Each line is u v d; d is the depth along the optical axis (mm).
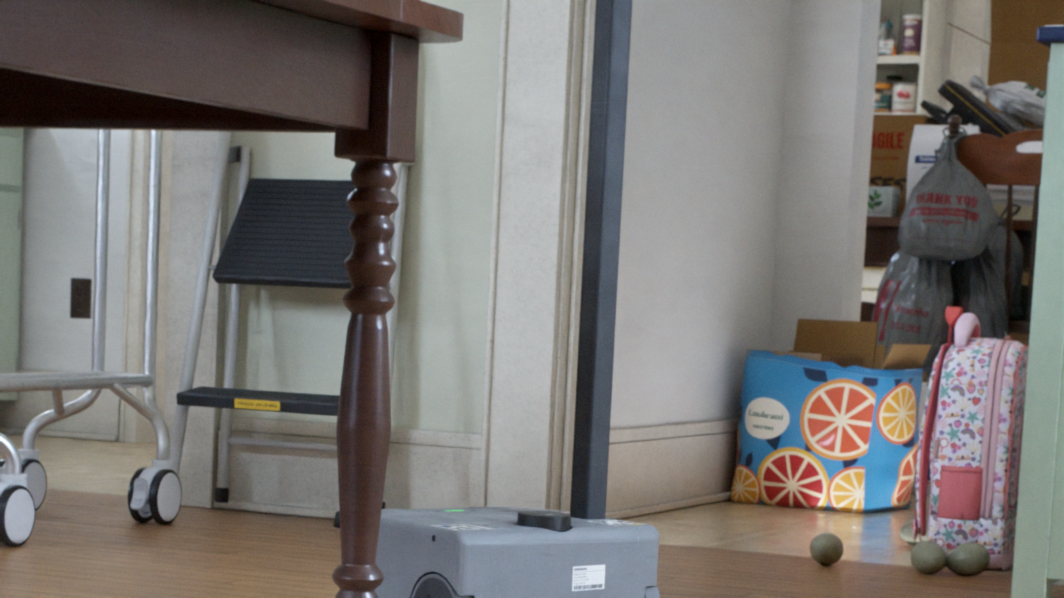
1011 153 6412
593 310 3163
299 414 4747
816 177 5798
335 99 2490
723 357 5579
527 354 4501
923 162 6819
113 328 6710
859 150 5807
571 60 4436
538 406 4500
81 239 6732
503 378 4526
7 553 3872
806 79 5789
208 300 4794
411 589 3024
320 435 4716
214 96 2276
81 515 4555
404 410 4645
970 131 6816
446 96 4552
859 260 5892
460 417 4594
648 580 3141
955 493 4253
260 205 4679
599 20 3135
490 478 4555
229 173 4772
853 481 5406
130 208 6626
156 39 2178
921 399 6041
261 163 4738
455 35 2567
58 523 4386
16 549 3935
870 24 5795
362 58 2536
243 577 3693
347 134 2577
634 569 3123
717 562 4227
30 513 3988
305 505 4738
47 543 4045
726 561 4251
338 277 4512
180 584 3572
